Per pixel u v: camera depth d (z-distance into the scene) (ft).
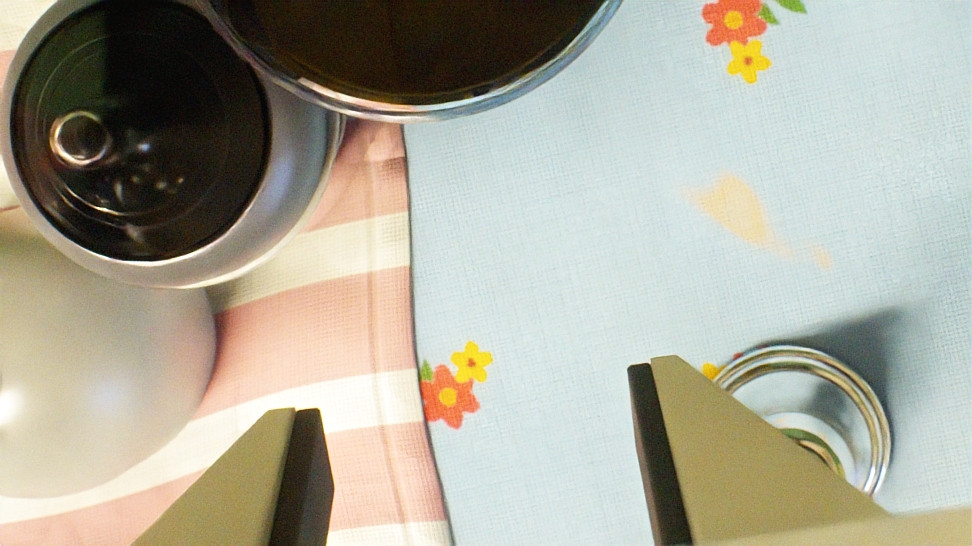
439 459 1.474
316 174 1.245
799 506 0.340
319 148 1.237
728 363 1.451
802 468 0.356
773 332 1.447
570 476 1.467
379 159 1.454
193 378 1.427
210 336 1.459
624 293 1.453
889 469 1.448
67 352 1.302
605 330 1.456
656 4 1.434
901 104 1.426
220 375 1.477
